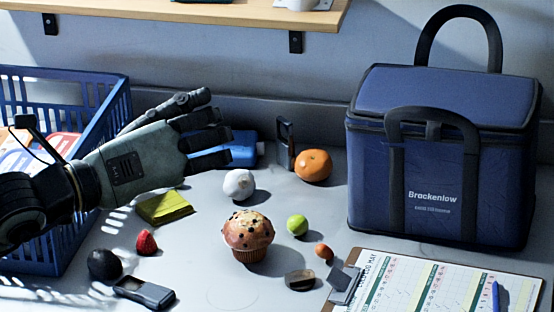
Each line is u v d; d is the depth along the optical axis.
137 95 2.587
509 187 2.173
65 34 2.582
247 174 2.391
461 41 2.398
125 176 1.622
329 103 2.503
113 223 2.356
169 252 2.276
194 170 1.638
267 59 2.508
